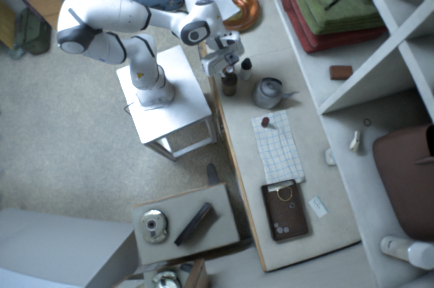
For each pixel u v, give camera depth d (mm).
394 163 563
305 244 1091
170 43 2404
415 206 522
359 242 1120
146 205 1564
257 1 1391
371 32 699
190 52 2375
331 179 1169
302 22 720
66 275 1174
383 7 369
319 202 1140
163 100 1366
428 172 473
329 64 734
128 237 1677
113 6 750
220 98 1284
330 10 606
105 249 1473
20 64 2368
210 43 976
